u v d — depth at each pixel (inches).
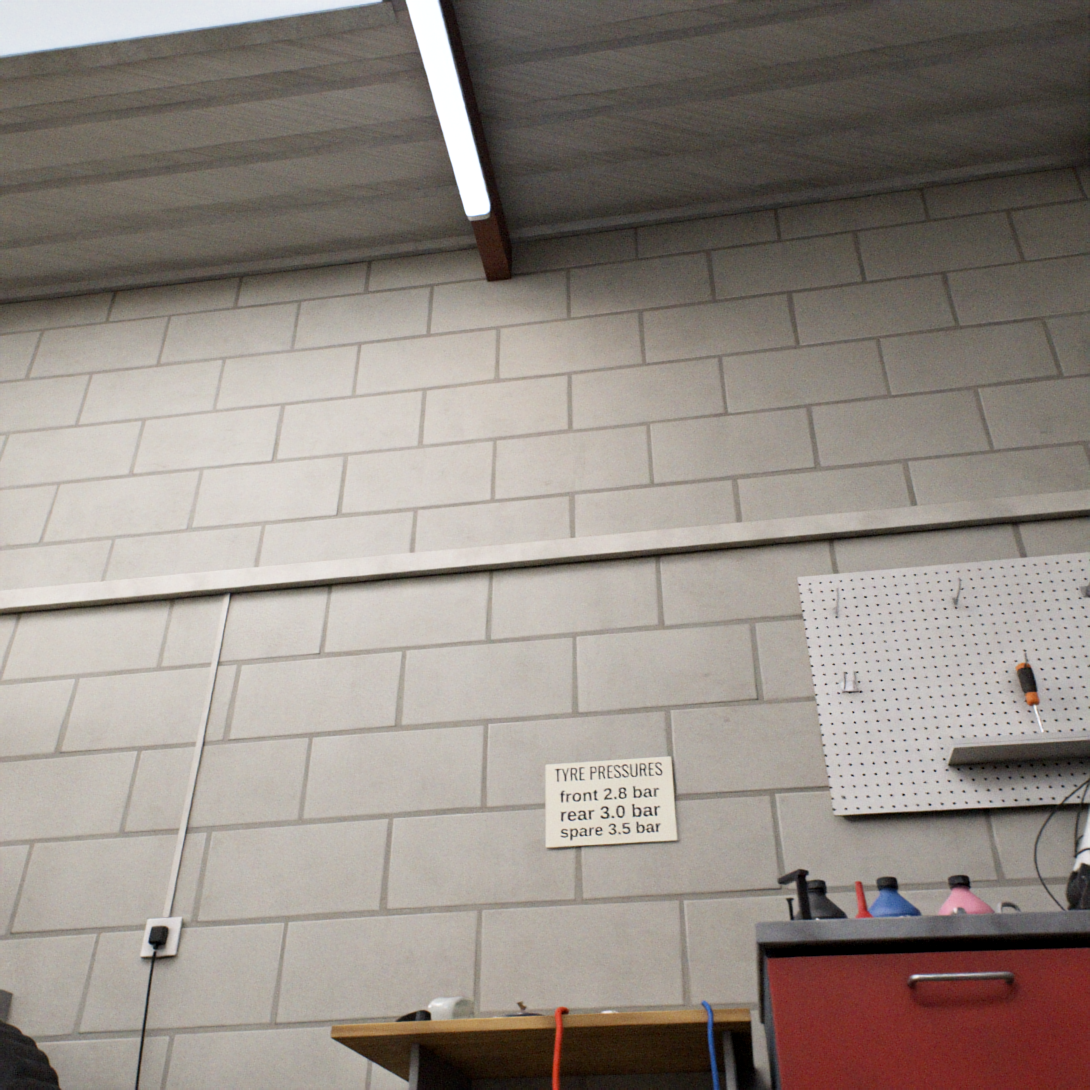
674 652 108.49
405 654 113.24
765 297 132.50
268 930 99.78
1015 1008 65.12
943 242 132.68
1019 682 100.44
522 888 98.18
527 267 141.74
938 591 106.61
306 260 147.45
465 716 108.26
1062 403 117.44
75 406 140.50
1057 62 124.67
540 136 131.47
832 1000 66.77
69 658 119.43
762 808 98.73
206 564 123.52
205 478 130.55
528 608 113.89
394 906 99.10
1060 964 66.01
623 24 121.05
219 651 116.53
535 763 104.41
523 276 141.03
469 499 122.85
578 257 141.29
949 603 105.75
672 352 130.07
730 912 94.31
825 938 68.15
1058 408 117.18
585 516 119.11
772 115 129.48
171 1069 94.63
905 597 106.80
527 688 108.89
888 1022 65.69
